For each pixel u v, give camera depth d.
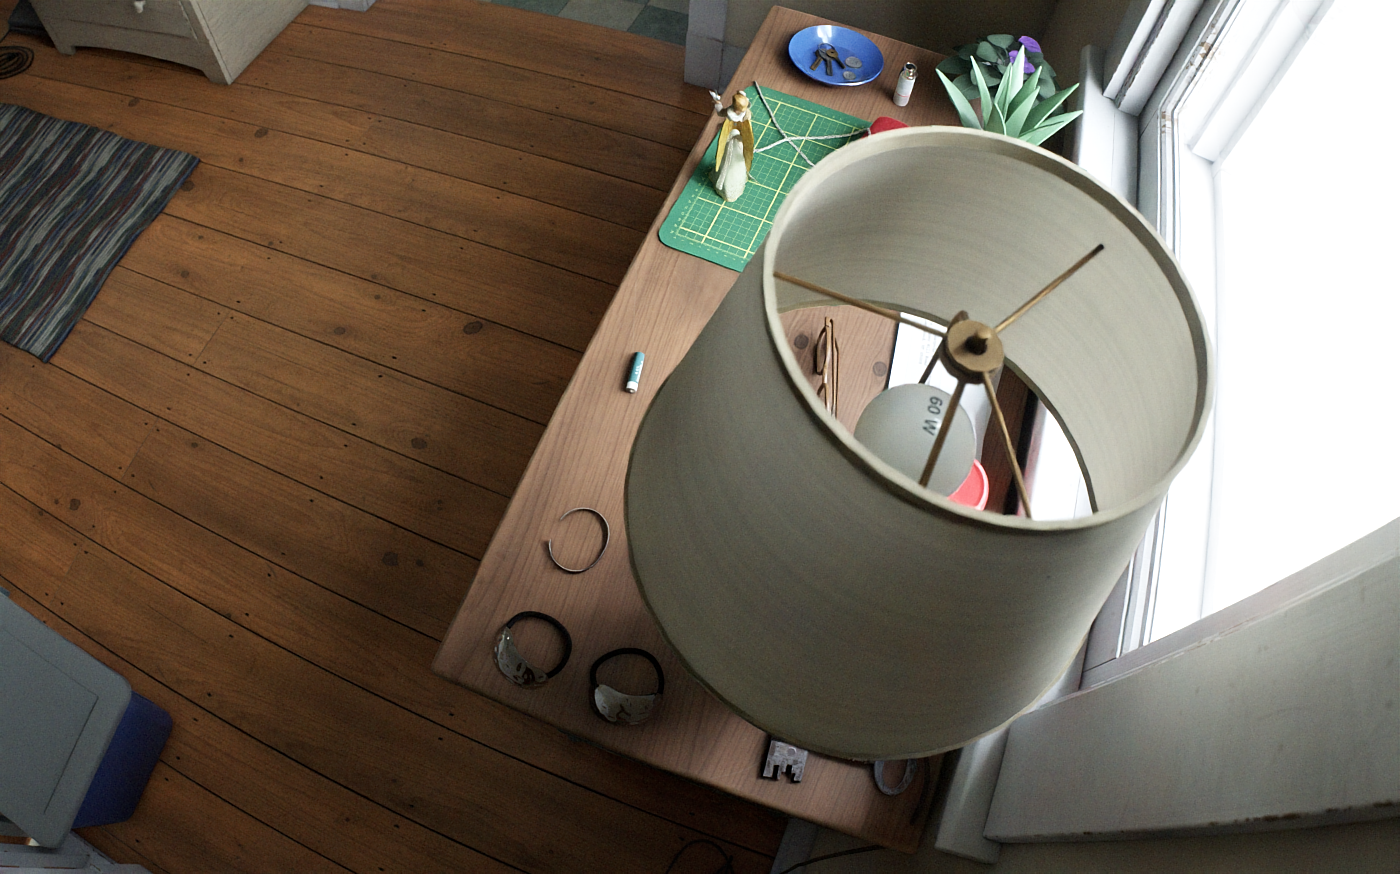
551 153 2.034
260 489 1.599
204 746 1.362
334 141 2.042
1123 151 0.880
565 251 1.894
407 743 1.398
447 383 1.727
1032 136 0.810
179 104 2.116
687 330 0.854
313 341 1.761
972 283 0.452
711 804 1.379
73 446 1.618
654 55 2.216
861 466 0.257
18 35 2.320
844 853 0.828
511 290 1.839
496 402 1.711
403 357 1.751
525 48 2.224
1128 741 0.404
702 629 0.384
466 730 1.415
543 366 1.754
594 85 2.159
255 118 2.084
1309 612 0.288
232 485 1.600
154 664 1.422
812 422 0.266
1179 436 0.305
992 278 0.435
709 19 1.967
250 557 1.534
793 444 0.278
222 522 1.563
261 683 1.425
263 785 1.341
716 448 0.326
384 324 1.787
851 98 1.029
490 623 0.712
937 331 0.314
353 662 1.457
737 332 0.307
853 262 0.458
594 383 0.823
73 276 1.822
